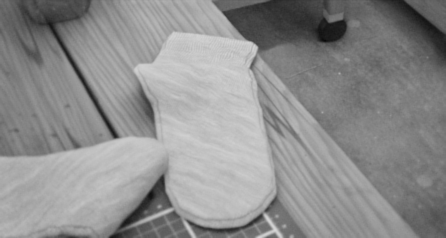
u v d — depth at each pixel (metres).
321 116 1.892
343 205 0.582
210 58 0.702
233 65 0.667
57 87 0.683
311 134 0.640
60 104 0.666
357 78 2.003
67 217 0.538
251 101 0.645
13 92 0.678
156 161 0.581
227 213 0.560
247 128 0.632
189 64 0.656
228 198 0.571
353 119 1.885
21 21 0.758
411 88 1.974
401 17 2.211
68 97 0.673
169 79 0.641
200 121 0.637
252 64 0.710
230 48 0.714
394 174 1.747
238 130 0.631
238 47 0.715
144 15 0.767
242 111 0.639
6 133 0.639
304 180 0.601
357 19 2.202
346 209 0.579
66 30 0.748
